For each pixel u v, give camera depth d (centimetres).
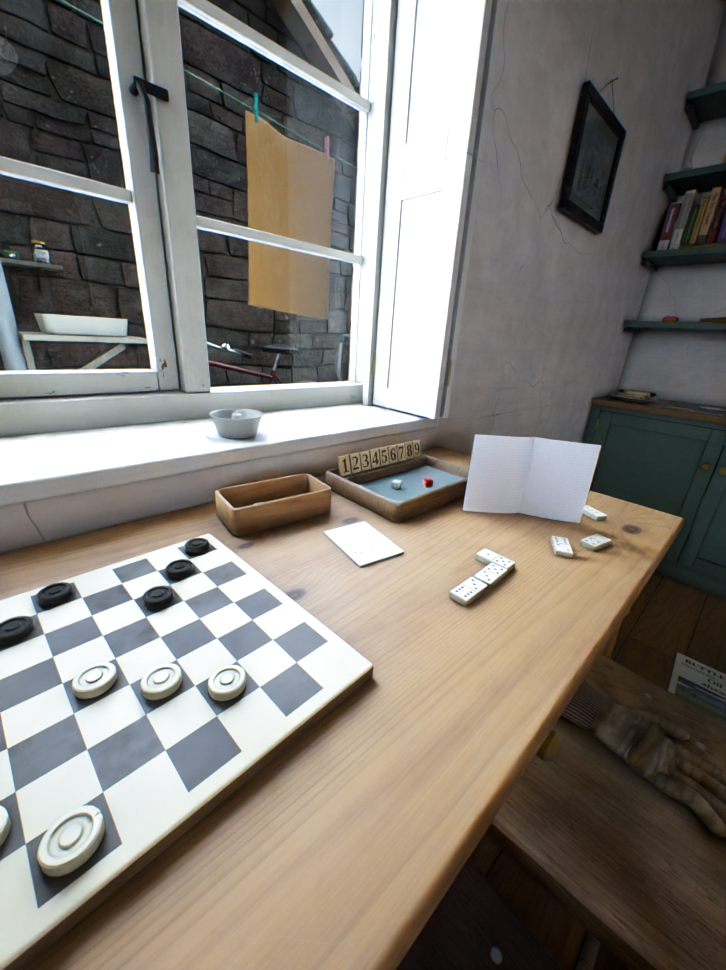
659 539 64.4
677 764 55.6
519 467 67.2
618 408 187.5
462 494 75.8
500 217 100.1
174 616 38.6
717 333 186.1
